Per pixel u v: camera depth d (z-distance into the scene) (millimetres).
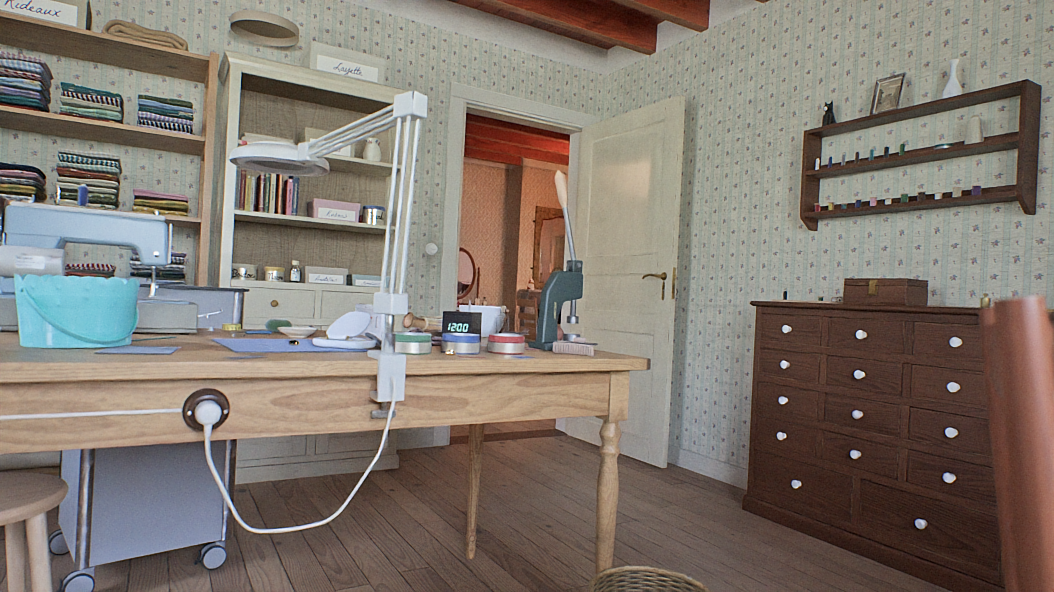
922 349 2184
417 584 1922
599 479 1511
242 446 2820
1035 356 368
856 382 2383
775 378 2692
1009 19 2238
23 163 2695
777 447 2668
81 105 2529
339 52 2997
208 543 1974
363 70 3060
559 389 1417
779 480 2653
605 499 1497
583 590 1937
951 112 2389
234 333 1629
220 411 1023
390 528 2367
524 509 2657
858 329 2385
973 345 2049
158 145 2830
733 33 3328
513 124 5775
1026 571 369
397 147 1172
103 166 2551
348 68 3024
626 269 3727
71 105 2536
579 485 3043
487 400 1324
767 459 2709
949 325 2113
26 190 2436
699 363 3431
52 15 2452
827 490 2464
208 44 3043
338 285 3021
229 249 2775
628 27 3734
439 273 3682
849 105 2746
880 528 2281
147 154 2925
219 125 3075
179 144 2788
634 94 4008
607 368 1434
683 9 3383
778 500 2653
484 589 1911
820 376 2512
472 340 1368
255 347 1270
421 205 3615
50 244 1419
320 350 1274
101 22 2823
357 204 3125
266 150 1381
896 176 2557
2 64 2388
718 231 3356
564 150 6576
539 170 7378
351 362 1136
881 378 2302
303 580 1911
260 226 3153
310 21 3281
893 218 2560
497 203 7464
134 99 2894
